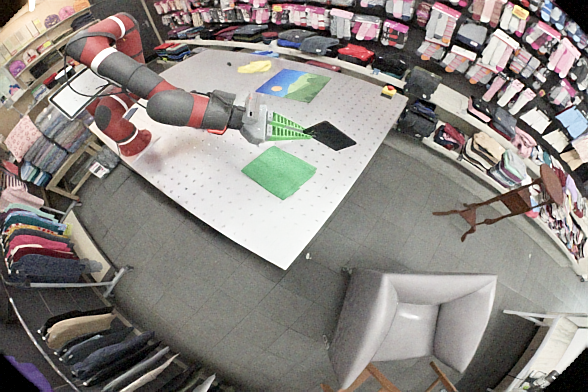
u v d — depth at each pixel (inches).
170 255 54.02
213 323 45.33
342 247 55.23
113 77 12.60
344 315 33.84
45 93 50.92
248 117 14.53
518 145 40.57
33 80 37.85
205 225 58.23
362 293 30.29
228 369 37.77
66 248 34.37
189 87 43.00
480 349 33.29
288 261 26.11
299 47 53.64
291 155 32.46
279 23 57.09
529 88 29.04
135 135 31.50
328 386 33.75
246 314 47.02
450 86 52.90
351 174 31.51
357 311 28.76
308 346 42.36
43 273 22.03
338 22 46.55
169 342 40.93
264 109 17.94
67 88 14.61
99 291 44.19
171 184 31.15
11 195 25.46
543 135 37.41
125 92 14.86
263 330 44.84
